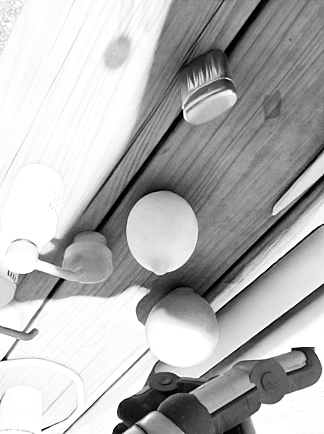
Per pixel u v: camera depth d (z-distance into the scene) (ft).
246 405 0.639
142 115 1.373
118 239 1.669
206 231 1.655
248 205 1.587
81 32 1.222
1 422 2.106
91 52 1.255
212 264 1.756
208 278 1.803
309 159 1.479
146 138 1.420
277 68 1.294
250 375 0.654
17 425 2.082
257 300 1.742
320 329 1.498
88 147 1.435
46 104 1.345
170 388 0.747
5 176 1.493
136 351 2.080
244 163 1.483
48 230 1.358
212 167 1.490
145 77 1.301
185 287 1.831
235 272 1.786
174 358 1.649
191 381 0.758
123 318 1.938
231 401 0.633
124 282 1.806
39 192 1.374
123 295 1.851
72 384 2.229
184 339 1.600
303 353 0.700
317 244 1.610
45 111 1.358
